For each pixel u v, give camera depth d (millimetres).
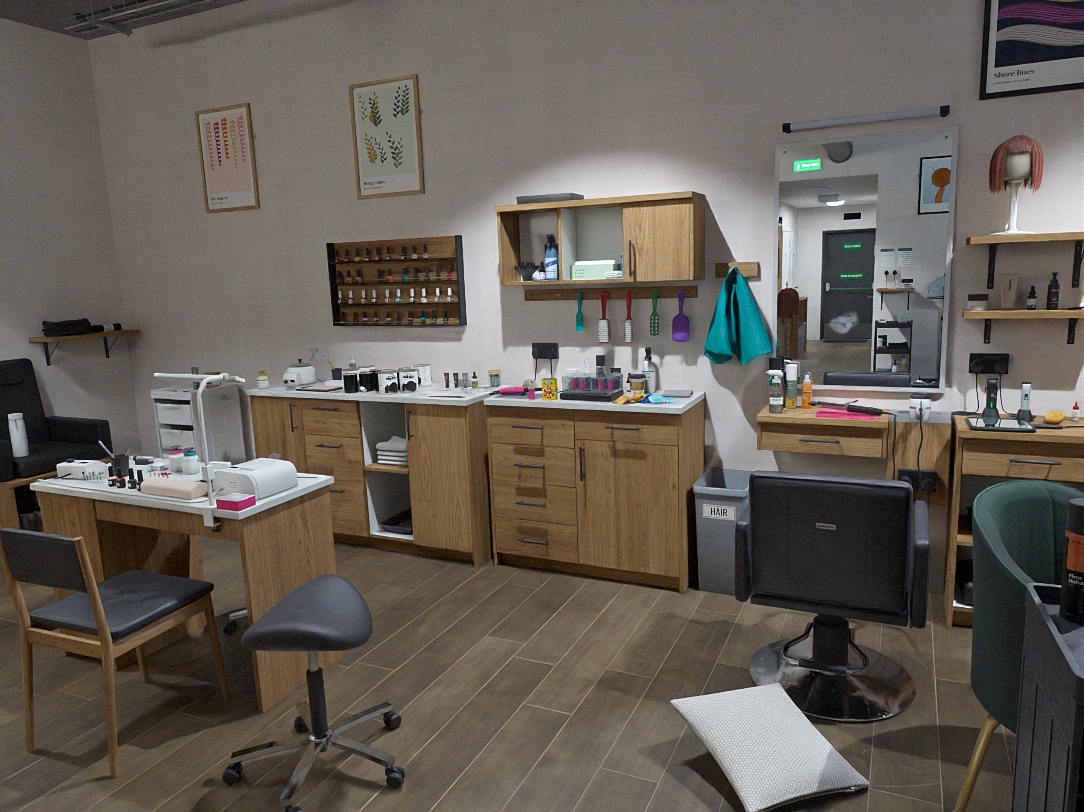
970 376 3304
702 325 3763
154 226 5266
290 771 2409
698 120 3603
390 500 4462
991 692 1969
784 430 3416
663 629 3255
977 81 3110
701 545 3574
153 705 2815
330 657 3052
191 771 2427
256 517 2670
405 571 3996
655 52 3634
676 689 2792
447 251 4302
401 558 4181
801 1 3332
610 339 3916
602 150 3826
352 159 4474
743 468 3799
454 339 4389
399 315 4483
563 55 3827
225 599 3729
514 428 3824
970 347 3285
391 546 4308
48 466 4456
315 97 4510
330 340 4778
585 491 3715
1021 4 2995
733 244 3633
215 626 2766
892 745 2426
